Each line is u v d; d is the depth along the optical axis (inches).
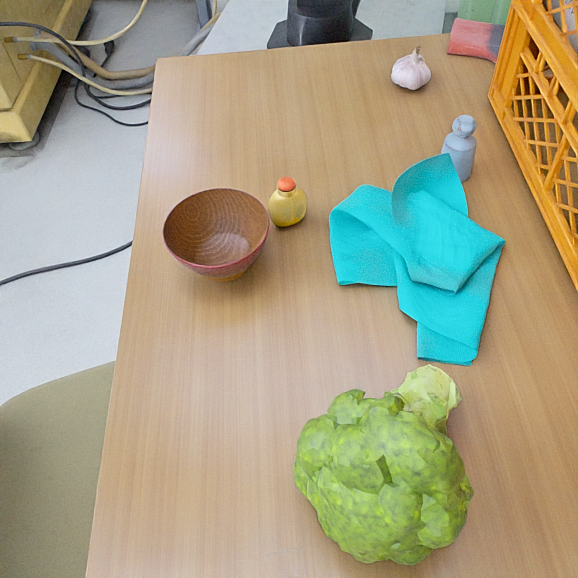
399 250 24.88
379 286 24.89
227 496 19.72
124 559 18.65
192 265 22.90
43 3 82.70
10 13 73.28
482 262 25.10
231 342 23.52
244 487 19.87
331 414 16.92
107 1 103.88
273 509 19.37
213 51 45.82
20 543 31.77
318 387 22.05
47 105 84.79
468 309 23.30
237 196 25.60
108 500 19.86
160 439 21.12
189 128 32.50
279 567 18.26
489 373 22.05
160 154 31.22
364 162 29.95
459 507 15.27
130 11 101.08
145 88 86.17
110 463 20.67
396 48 36.40
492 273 24.60
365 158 30.14
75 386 37.43
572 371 21.92
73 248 66.82
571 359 22.24
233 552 18.61
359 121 32.08
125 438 21.22
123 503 19.77
